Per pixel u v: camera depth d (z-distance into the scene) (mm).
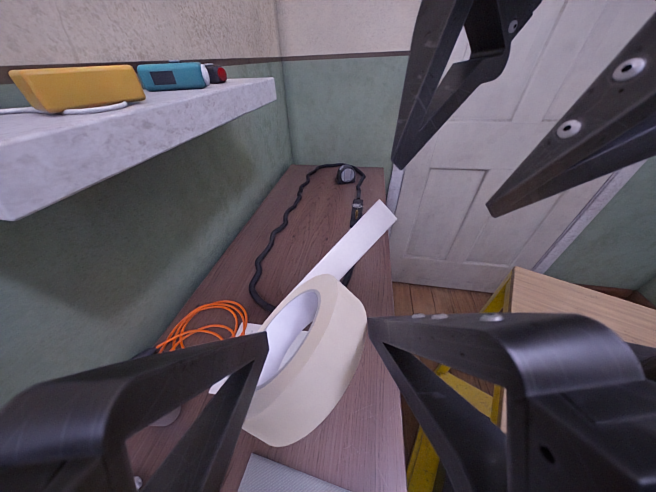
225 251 613
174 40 415
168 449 303
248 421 85
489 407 901
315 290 127
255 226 699
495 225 1190
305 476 273
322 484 268
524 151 950
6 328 246
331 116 1000
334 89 933
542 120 879
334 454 293
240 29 612
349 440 303
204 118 286
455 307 1431
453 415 63
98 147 176
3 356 246
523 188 70
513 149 953
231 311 460
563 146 60
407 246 1392
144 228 393
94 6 294
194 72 314
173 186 445
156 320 437
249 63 671
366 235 163
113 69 203
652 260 1149
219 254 619
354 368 90
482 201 1118
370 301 472
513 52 774
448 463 58
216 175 572
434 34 93
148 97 271
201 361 59
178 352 64
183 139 256
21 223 249
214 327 439
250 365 90
